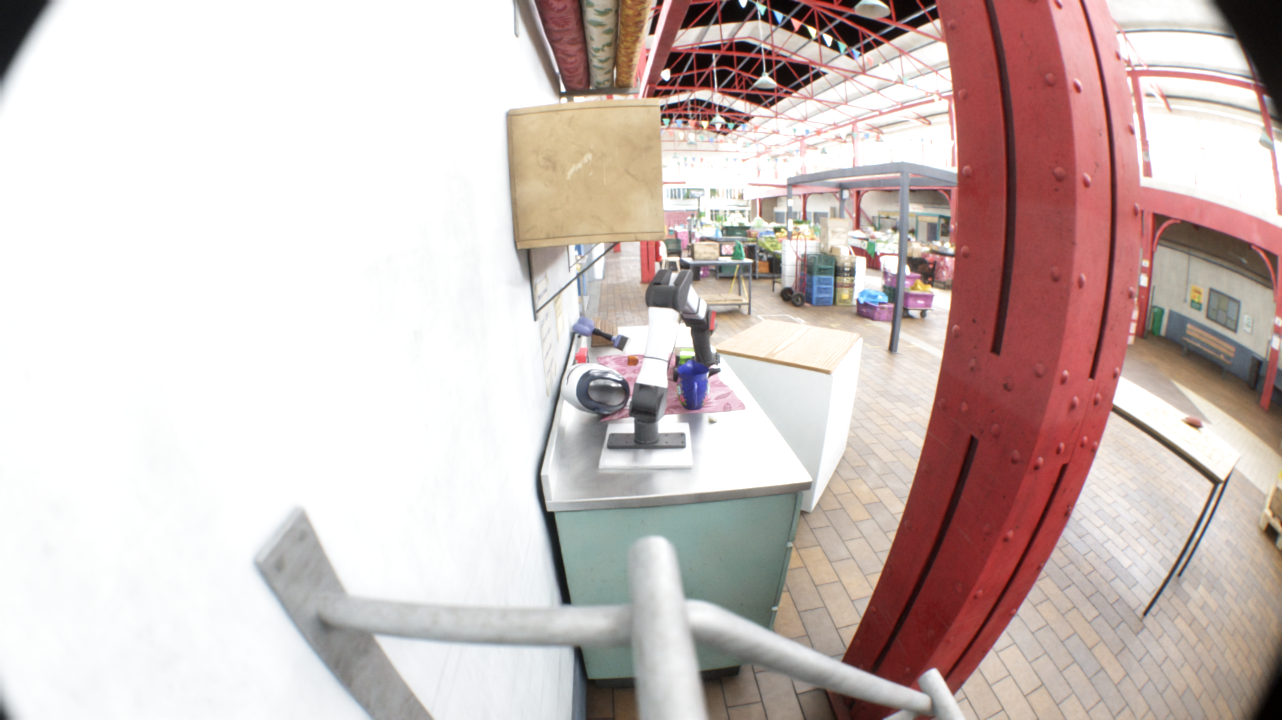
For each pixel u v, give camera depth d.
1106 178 0.346
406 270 0.365
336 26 0.187
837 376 1.898
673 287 1.082
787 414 2.042
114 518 0.075
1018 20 0.318
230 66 0.110
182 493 0.116
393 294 0.341
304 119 0.188
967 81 0.508
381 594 0.277
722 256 9.741
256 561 0.155
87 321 0.066
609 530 0.990
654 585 0.189
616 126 0.752
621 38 1.134
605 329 2.091
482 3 0.496
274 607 0.162
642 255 9.335
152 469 0.101
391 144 0.311
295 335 0.210
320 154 0.214
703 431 1.210
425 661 0.321
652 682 0.143
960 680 0.850
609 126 0.751
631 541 1.006
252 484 0.165
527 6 0.846
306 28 0.157
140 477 0.093
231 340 0.155
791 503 0.991
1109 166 0.337
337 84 0.212
